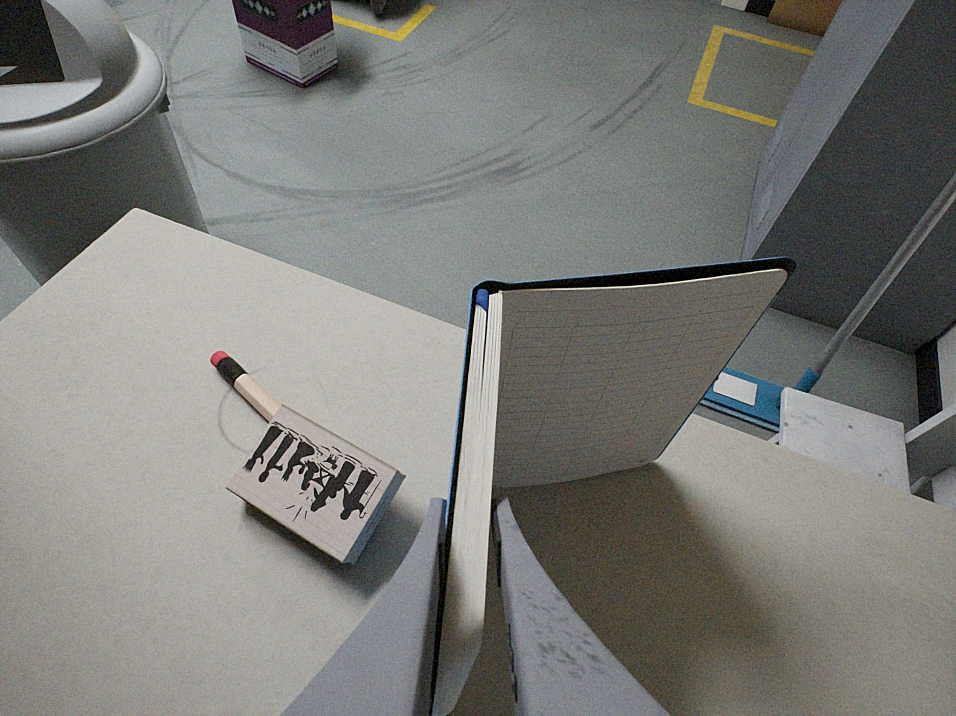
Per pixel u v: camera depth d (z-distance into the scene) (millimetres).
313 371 393
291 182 1606
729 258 1574
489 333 197
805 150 1266
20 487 333
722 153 1850
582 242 1563
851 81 1113
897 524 364
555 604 111
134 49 963
